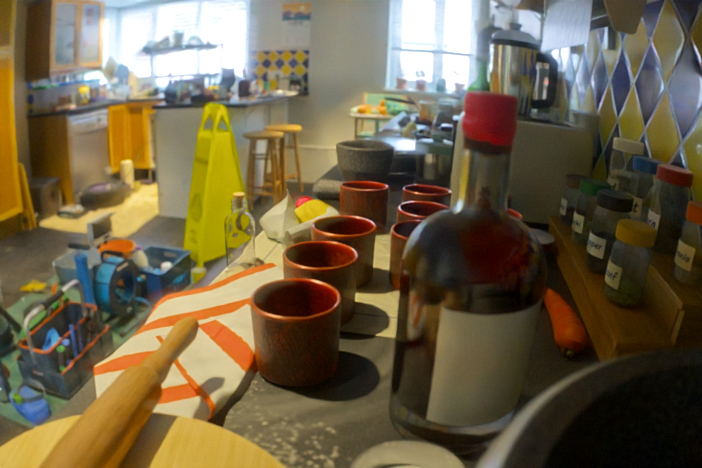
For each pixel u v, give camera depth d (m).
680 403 0.186
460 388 0.310
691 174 0.452
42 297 2.361
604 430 0.177
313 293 0.457
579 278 0.576
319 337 0.400
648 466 0.197
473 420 0.319
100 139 4.254
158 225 3.602
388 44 4.494
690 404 0.185
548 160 0.803
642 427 0.188
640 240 0.440
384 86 4.643
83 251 2.784
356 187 0.833
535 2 1.009
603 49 0.859
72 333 1.673
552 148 0.795
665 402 0.185
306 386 0.418
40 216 3.649
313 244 0.547
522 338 0.306
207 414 0.366
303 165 4.953
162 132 3.570
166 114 3.514
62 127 3.736
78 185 4.022
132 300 2.160
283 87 4.671
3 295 2.326
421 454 0.303
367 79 4.650
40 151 3.871
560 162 0.800
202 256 2.717
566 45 0.523
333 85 4.731
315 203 0.738
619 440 0.187
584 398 0.167
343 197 0.784
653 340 0.404
